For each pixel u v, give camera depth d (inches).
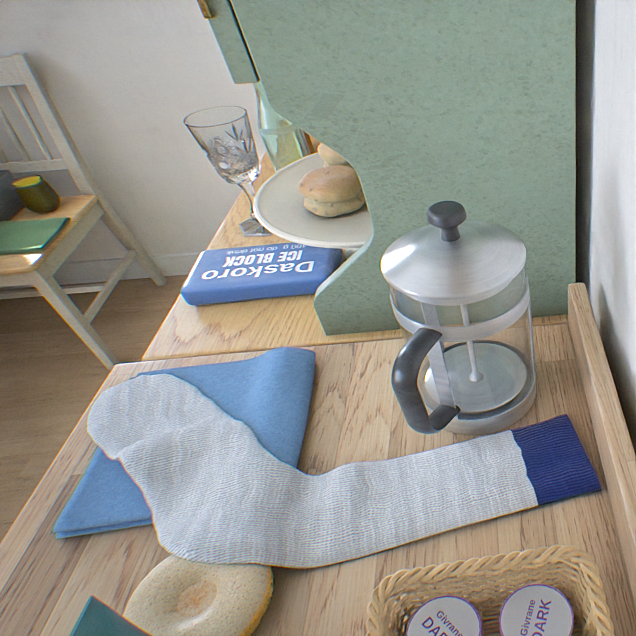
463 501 17.09
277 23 16.90
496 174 21.03
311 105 18.63
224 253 28.90
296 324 26.31
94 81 64.70
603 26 17.10
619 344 20.23
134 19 60.96
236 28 16.97
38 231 61.53
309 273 27.35
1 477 56.99
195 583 14.95
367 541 16.23
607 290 21.39
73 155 66.03
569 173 21.32
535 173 21.17
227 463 17.39
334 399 20.80
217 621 13.88
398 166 20.41
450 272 15.34
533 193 21.74
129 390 20.41
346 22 17.08
